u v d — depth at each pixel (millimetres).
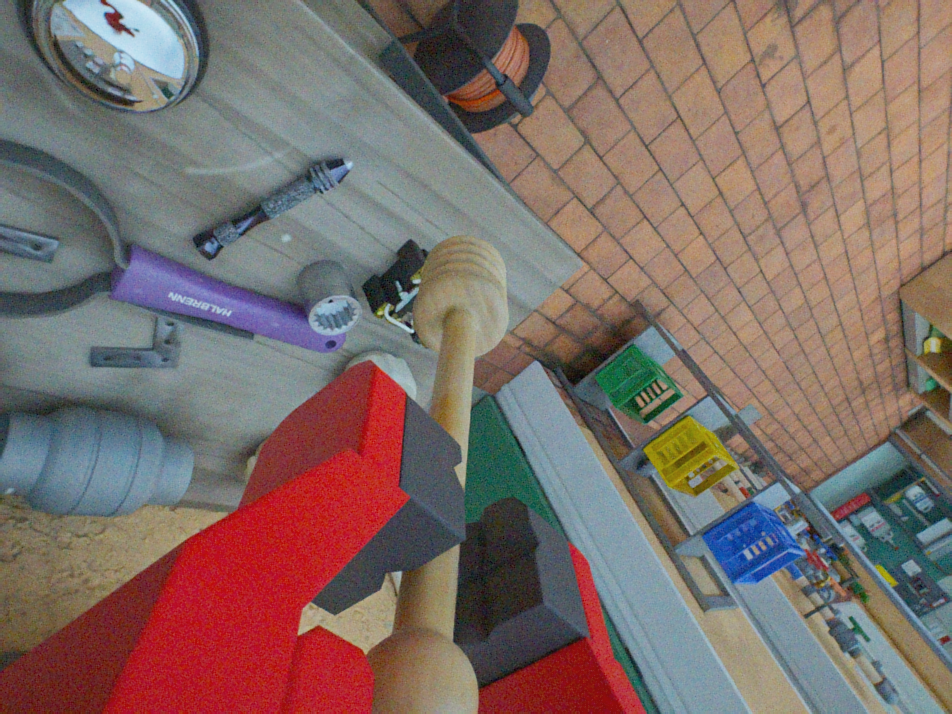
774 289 2582
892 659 4189
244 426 578
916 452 5501
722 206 2002
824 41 1639
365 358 547
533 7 1246
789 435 4312
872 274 2868
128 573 548
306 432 60
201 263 429
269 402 567
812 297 2790
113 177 361
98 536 550
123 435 458
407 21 1167
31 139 330
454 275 118
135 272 386
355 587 58
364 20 858
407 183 449
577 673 64
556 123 1487
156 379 491
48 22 268
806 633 2754
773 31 1543
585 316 2158
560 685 64
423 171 446
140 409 508
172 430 542
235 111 361
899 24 1707
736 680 1578
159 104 307
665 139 1673
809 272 2595
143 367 471
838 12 1584
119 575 541
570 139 1542
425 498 53
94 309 421
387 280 499
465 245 132
